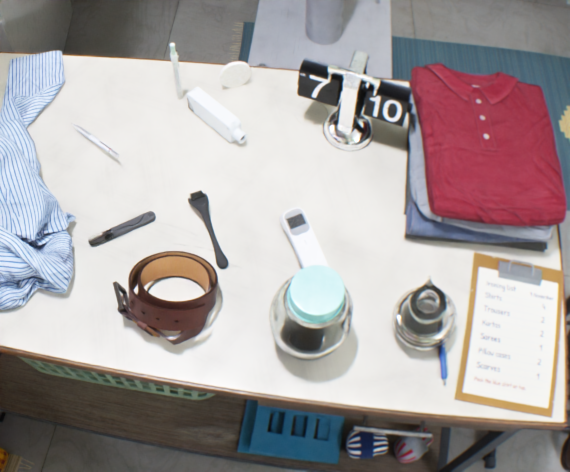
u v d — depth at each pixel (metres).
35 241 1.106
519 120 0.961
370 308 0.934
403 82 1.159
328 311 0.791
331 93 1.061
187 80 1.288
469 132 0.970
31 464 1.641
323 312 0.792
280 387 0.904
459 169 0.932
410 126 1.045
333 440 1.332
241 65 1.205
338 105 1.167
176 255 1.029
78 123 1.288
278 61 2.215
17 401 1.589
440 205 0.898
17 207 1.082
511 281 0.880
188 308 0.923
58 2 2.444
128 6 2.580
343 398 0.867
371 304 0.937
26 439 1.686
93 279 1.085
